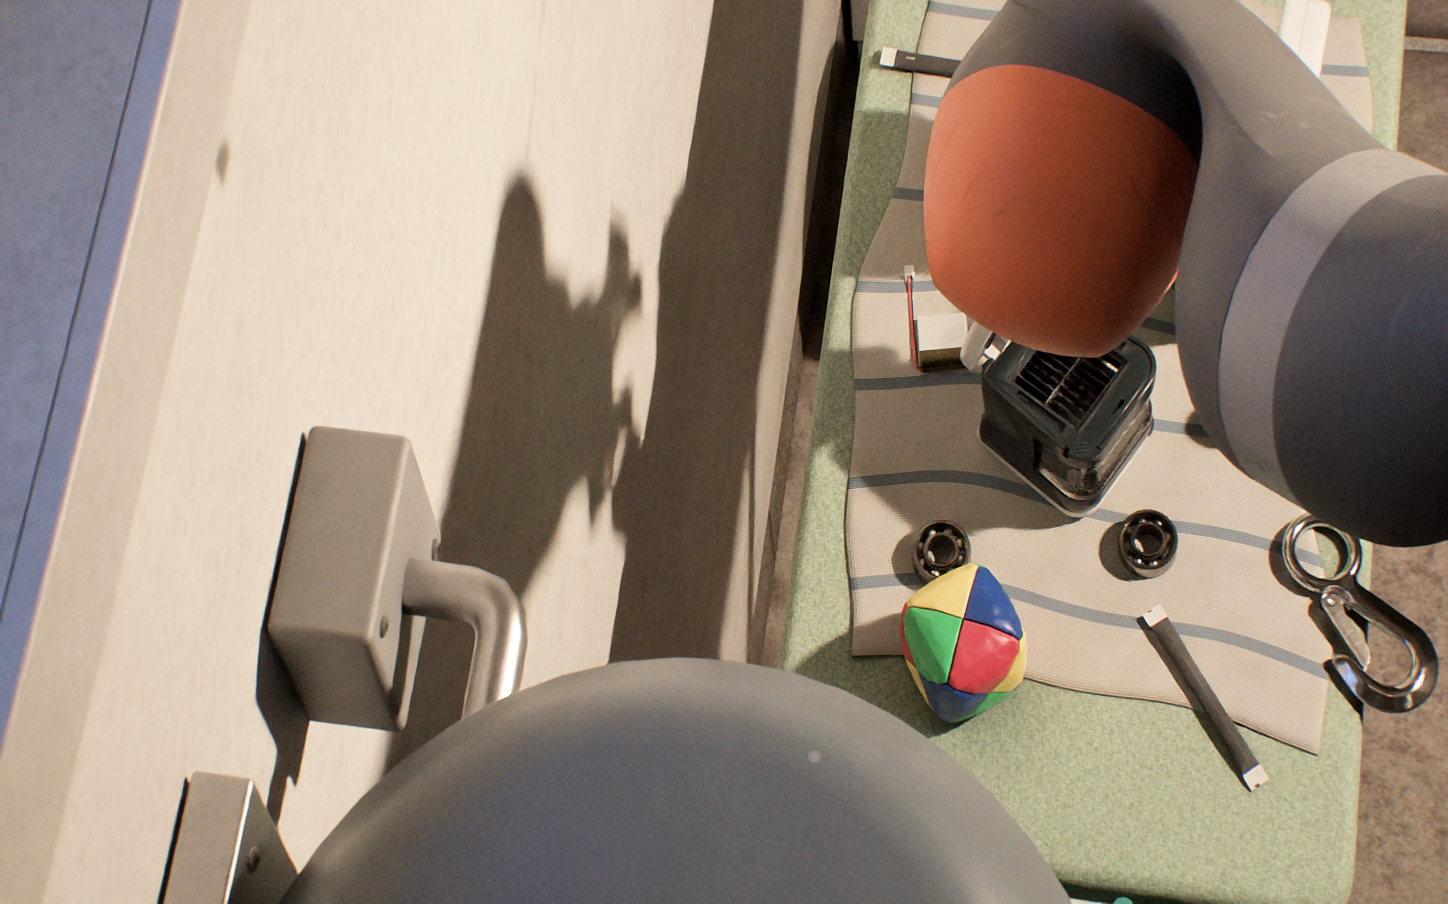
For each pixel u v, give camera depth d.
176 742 1.113
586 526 1.869
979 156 1.415
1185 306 1.325
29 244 0.983
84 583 0.967
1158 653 1.836
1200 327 1.315
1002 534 1.876
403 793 1.105
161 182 1.006
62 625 0.951
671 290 2.106
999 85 1.425
